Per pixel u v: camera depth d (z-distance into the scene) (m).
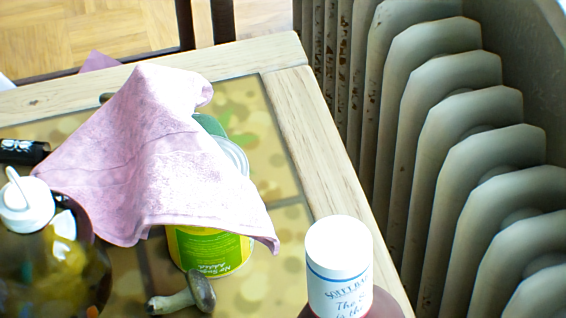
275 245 0.775
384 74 0.993
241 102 0.980
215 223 0.756
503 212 0.846
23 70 1.956
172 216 0.757
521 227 0.799
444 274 0.998
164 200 0.764
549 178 0.836
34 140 0.924
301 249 0.863
